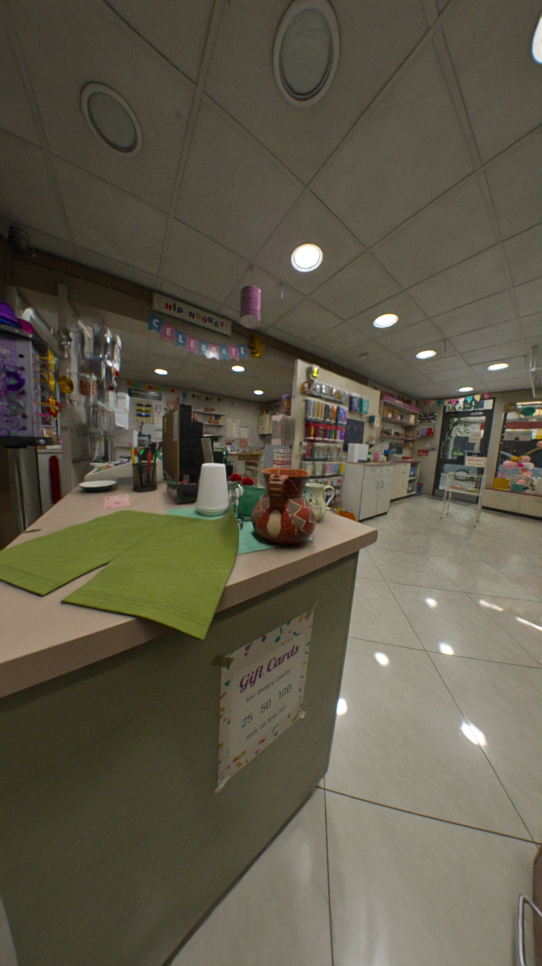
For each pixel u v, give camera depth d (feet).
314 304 6.326
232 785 1.163
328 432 8.768
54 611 0.656
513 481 12.475
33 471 5.510
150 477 2.518
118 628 0.635
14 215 3.675
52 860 0.657
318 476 9.424
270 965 1.102
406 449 17.252
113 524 1.341
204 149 2.828
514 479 12.444
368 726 2.424
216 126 2.573
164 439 3.967
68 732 0.659
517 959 1.133
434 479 16.662
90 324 7.824
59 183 3.197
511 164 2.666
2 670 0.485
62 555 0.954
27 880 0.617
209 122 2.533
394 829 1.649
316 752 1.713
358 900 1.318
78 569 0.861
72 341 5.348
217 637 0.969
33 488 5.484
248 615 1.062
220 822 1.147
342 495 10.219
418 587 5.164
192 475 2.879
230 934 1.185
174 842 0.969
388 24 1.717
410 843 1.569
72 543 1.070
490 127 2.336
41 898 0.646
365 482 9.369
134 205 3.627
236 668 1.058
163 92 2.239
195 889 1.102
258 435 22.424
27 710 0.590
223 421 19.965
